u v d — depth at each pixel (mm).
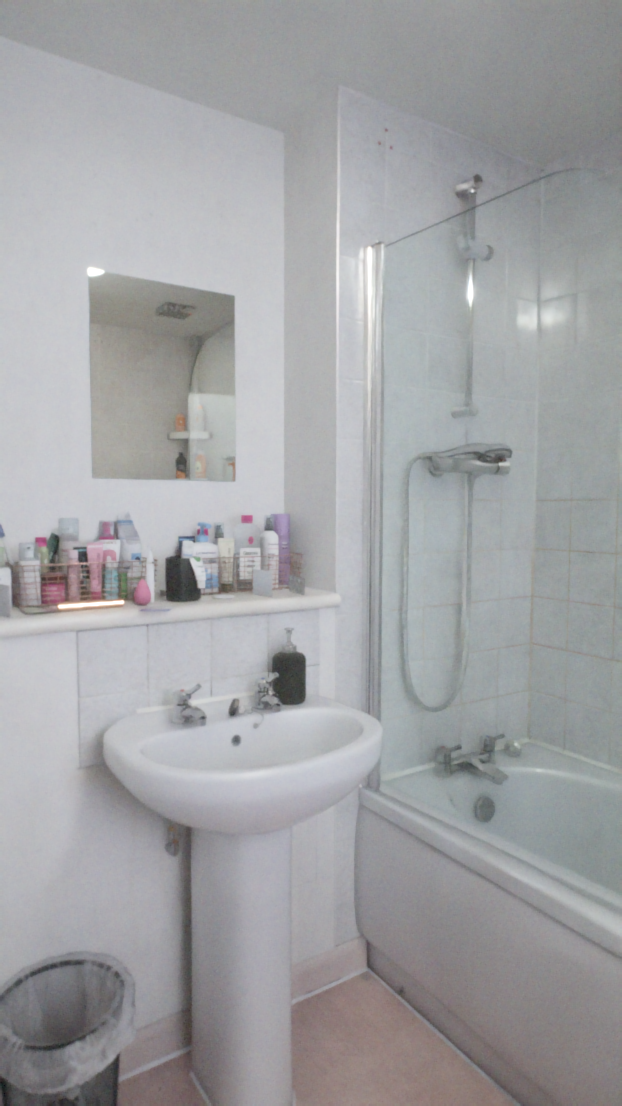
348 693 1879
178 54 1628
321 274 1837
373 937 1873
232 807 1227
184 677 1609
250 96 1793
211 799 1217
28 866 1452
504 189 2084
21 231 1616
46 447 1674
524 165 2122
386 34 1557
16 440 1637
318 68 1678
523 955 1430
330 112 1777
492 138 1995
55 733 1466
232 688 1679
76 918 1514
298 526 1977
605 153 1987
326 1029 1727
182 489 1868
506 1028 1477
